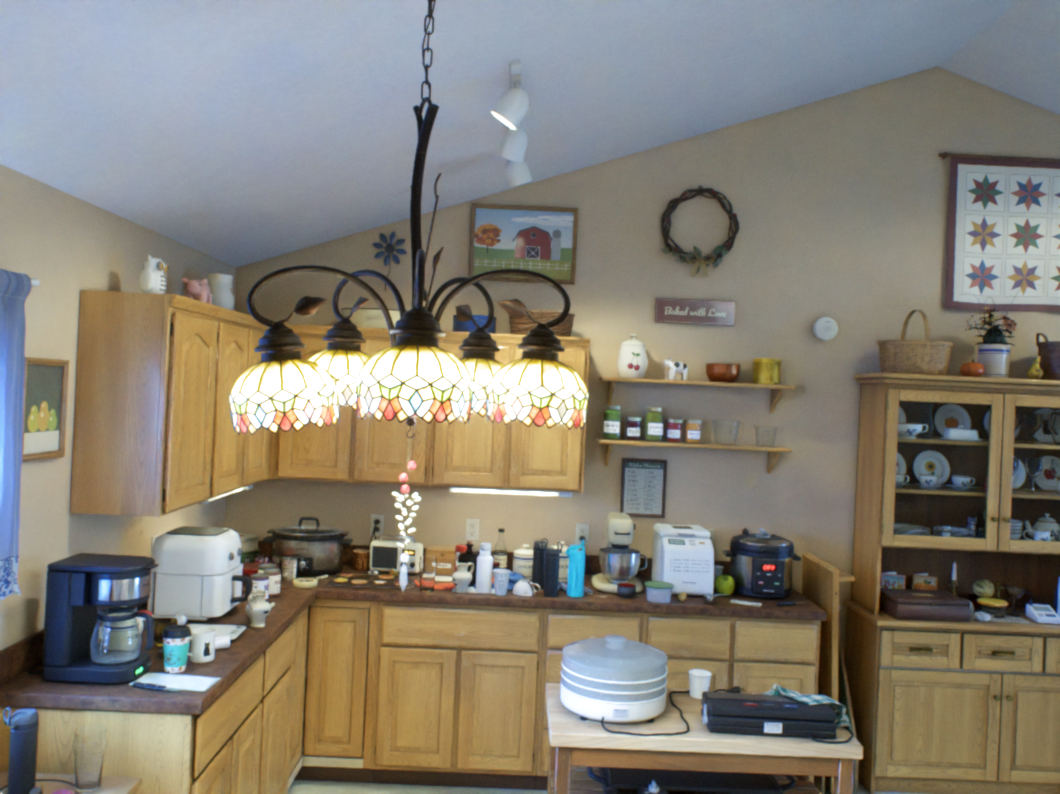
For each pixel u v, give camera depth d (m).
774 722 2.592
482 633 4.069
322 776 4.156
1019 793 4.324
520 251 4.689
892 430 4.365
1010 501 4.370
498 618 4.070
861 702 4.447
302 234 4.391
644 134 4.373
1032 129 4.730
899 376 4.332
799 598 4.332
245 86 2.514
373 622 4.087
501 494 4.695
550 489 4.390
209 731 2.708
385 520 4.688
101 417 3.044
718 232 4.712
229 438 3.686
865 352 4.717
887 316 4.719
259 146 3.016
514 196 4.702
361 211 4.276
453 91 3.028
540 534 4.696
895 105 4.724
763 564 4.261
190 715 2.605
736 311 4.711
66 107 2.328
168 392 3.067
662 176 4.710
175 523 4.002
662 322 4.690
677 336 4.707
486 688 4.069
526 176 3.863
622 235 4.706
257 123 2.810
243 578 3.533
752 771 2.575
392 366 1.263
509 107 2.964
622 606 4.063
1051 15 3.956
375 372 1.270
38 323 2.796
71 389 3.020
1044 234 4.714
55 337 2.901
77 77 2.187
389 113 3.061
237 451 3.818
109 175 2.886
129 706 2.591
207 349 3.402
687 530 4.374
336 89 2.722
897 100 4.724
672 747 2.553
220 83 2.449
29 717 2.404
